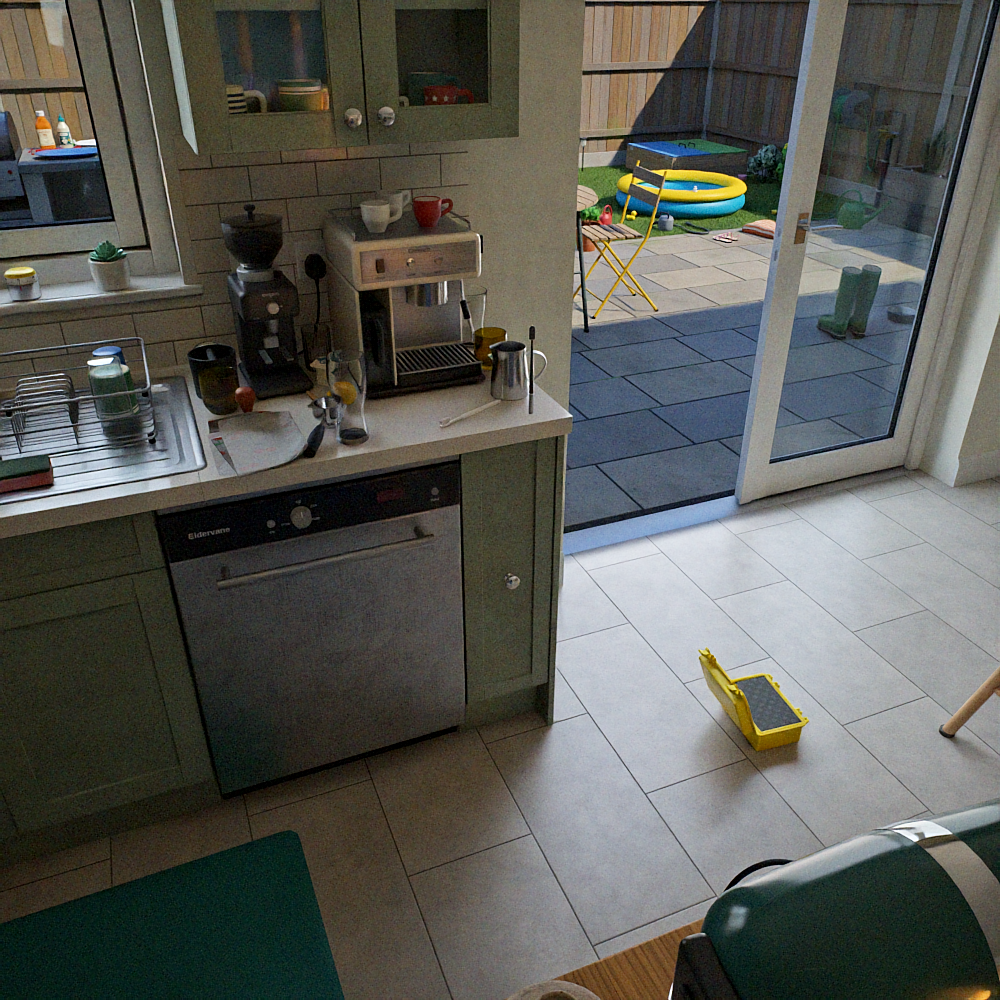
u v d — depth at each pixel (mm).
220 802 2092
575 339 4921
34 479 1572
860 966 449
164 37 1775
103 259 1933
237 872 1924
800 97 2642
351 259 1768
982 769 2189
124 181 1990
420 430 1781
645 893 1887
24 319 1915
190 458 1667
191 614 1737
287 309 1860
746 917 476
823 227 2788
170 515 1627
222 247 1995
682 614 2736
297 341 2164
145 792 1912
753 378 3113
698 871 1934
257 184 1962
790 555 3025
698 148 9363
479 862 1954
